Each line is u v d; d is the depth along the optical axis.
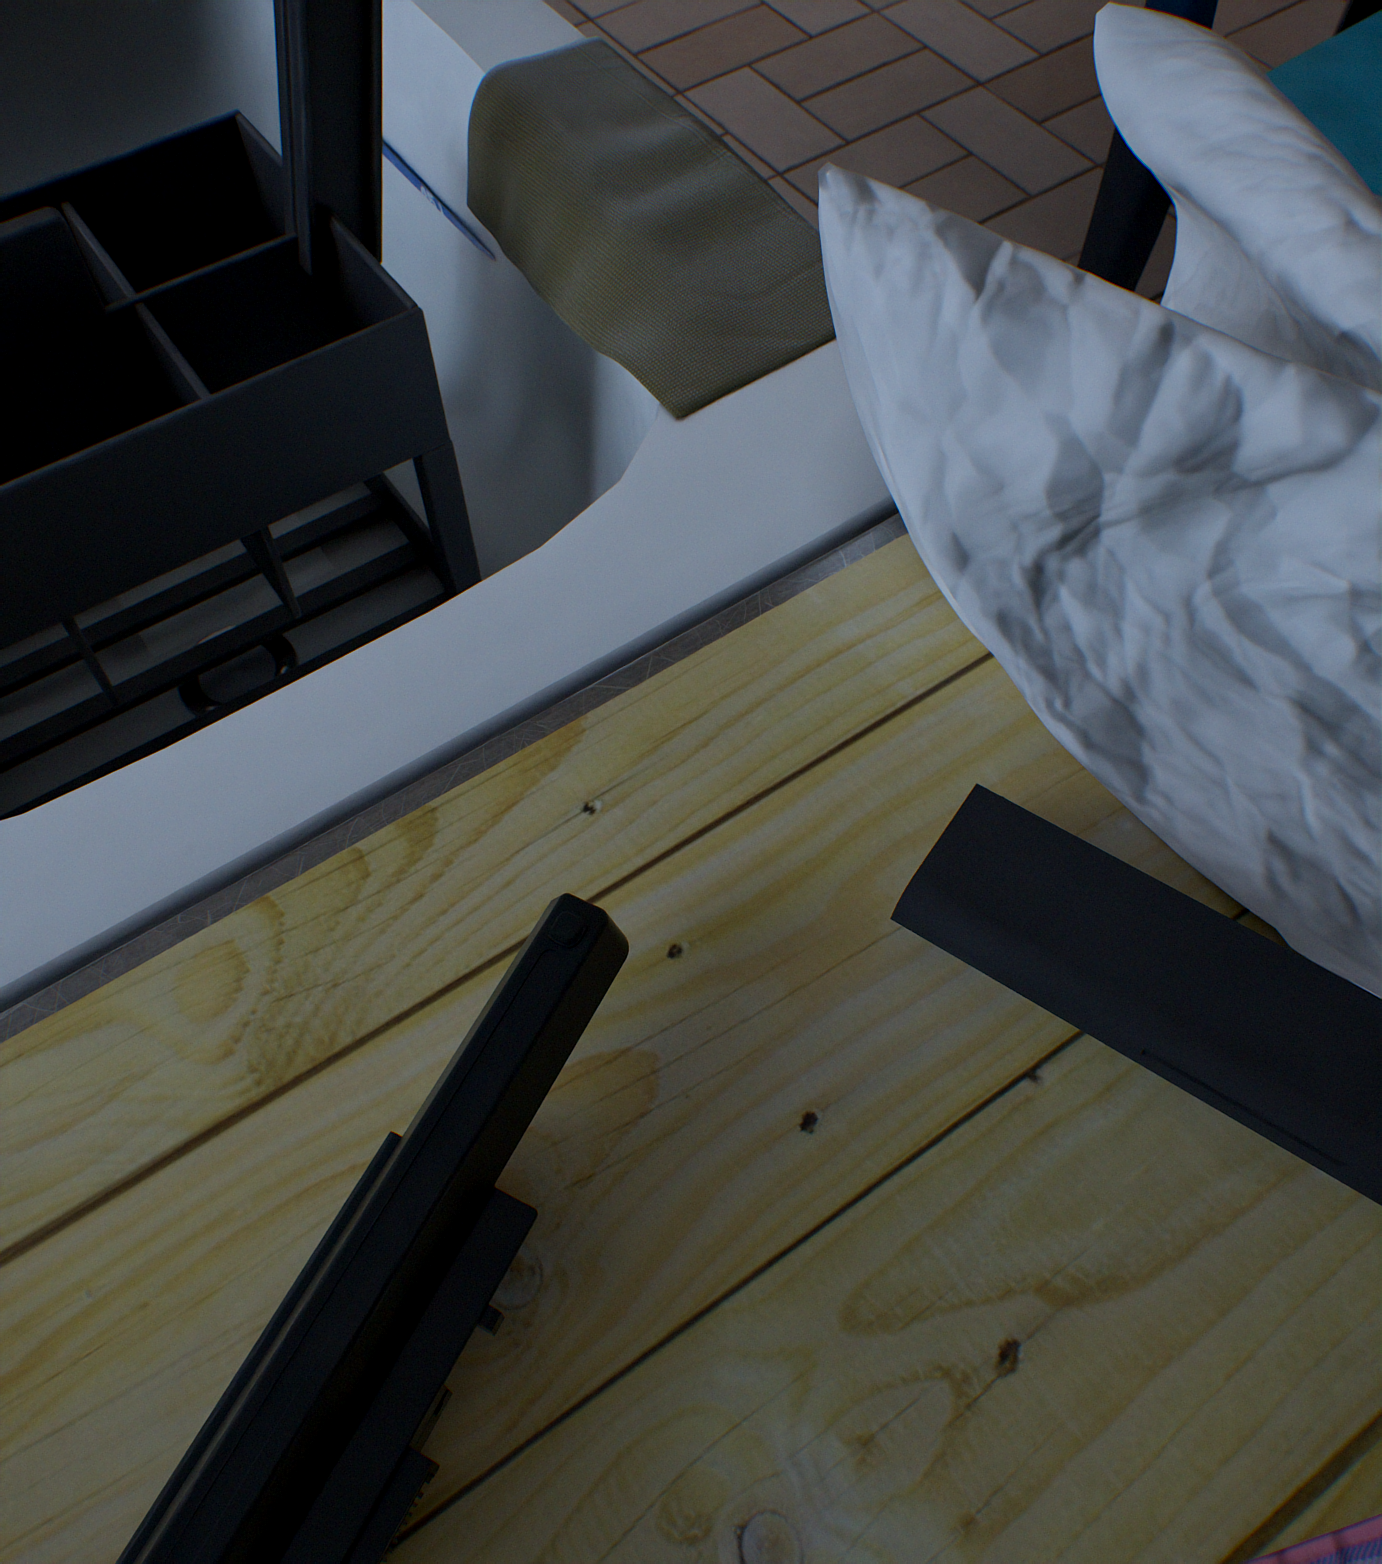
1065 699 0.439
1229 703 0.440
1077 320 0.403
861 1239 0.355
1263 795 0.423
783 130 1.989
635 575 0.519
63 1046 0.389
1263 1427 0.330
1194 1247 0.353
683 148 0.657
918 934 0.388
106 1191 0.366
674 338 0.586
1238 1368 0.337
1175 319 0.402
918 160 1.943
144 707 0.788
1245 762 0.429
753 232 0.627
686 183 0.644
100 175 0.691
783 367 0.580
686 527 0.532
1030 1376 0.337
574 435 0.781
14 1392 0.340
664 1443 0.331
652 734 0.443
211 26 1.028
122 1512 0.325
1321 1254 0.351
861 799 0.428
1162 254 1.819
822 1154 0.368
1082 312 0.404
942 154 1.949
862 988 0.393
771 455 0.552
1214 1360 0.338
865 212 0.428
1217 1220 0.356
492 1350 0.343
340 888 0.415
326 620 0.820
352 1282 0.316
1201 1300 0.346
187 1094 0.381
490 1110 0.337
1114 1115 0.372
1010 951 0.377
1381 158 1.249
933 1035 0.385
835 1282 0.350
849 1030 0.387
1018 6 2.157
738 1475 0.326
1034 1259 0.352
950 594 0.443
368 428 0.646
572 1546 0.319
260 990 0.397
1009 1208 0.359
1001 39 2.105
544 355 0.784
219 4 0.998
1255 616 0.446
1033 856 0.392
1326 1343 0.339
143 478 0.593
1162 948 0.375
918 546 0.446
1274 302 0.487
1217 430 0.391
